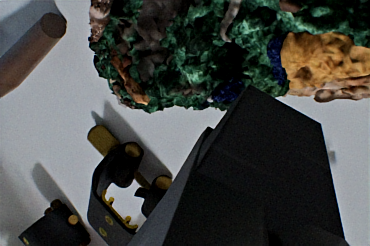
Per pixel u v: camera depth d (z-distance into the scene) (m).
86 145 0.244
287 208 0.062
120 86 0.119
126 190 0.240
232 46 0.108
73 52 0.211
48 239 0.280
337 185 0.152
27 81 0.251
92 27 0.110
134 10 0.105
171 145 0.198
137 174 0.218
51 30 0.198
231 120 0.064
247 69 0.102
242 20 0.094
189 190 0.052
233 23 0.095
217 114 0.172
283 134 0.067
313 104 0.143
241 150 0.062
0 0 0.228
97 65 0.118
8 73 0.220
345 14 0.089
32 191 0.322
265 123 0.067
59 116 0.247
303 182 0.065
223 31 0.096
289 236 0.059
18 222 0.372
